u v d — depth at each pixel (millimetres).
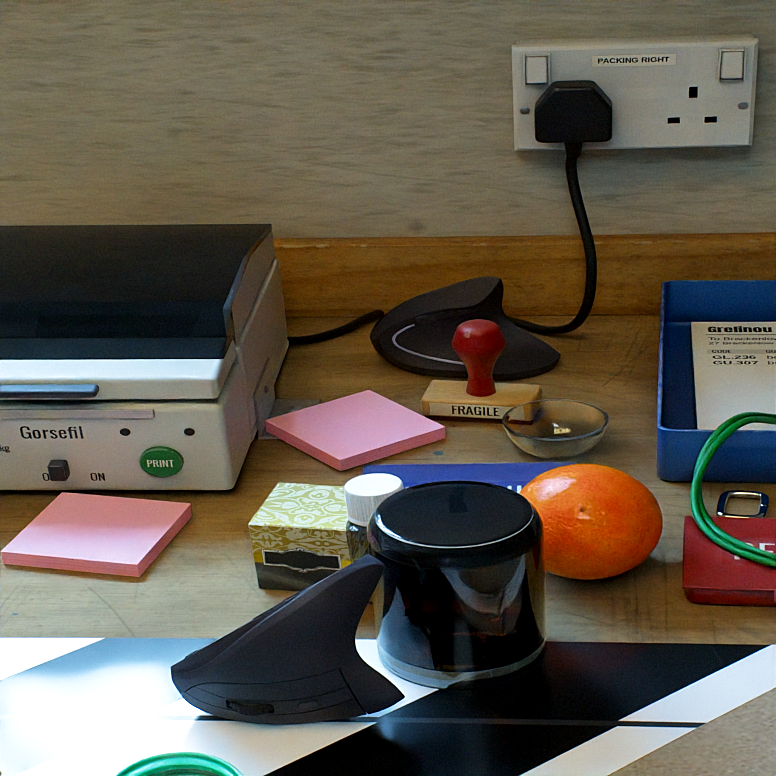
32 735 915
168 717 923
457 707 920
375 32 1272
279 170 1336
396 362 1287
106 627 1003
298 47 1282
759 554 1013
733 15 1248
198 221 1365
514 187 1331
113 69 1302
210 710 913
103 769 887
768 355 1255
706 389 1211
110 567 1051
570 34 1263
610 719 906
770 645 959
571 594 1014
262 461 1173
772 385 1212
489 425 1207
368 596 893
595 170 1319
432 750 889
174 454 1107
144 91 1309
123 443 1110
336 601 881
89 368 1101
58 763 893
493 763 878
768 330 1293
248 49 1286
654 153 1308
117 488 1130
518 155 1316
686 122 1262
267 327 1237
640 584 1021
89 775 884
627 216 1337
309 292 1371
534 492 999
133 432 1105
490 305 1271
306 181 1340
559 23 1259
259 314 1208
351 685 890
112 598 1030
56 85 1312
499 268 1348
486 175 1327
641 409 1219
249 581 1040
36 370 1101
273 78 1297
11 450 1119
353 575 887
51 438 1112
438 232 1356
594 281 1291
